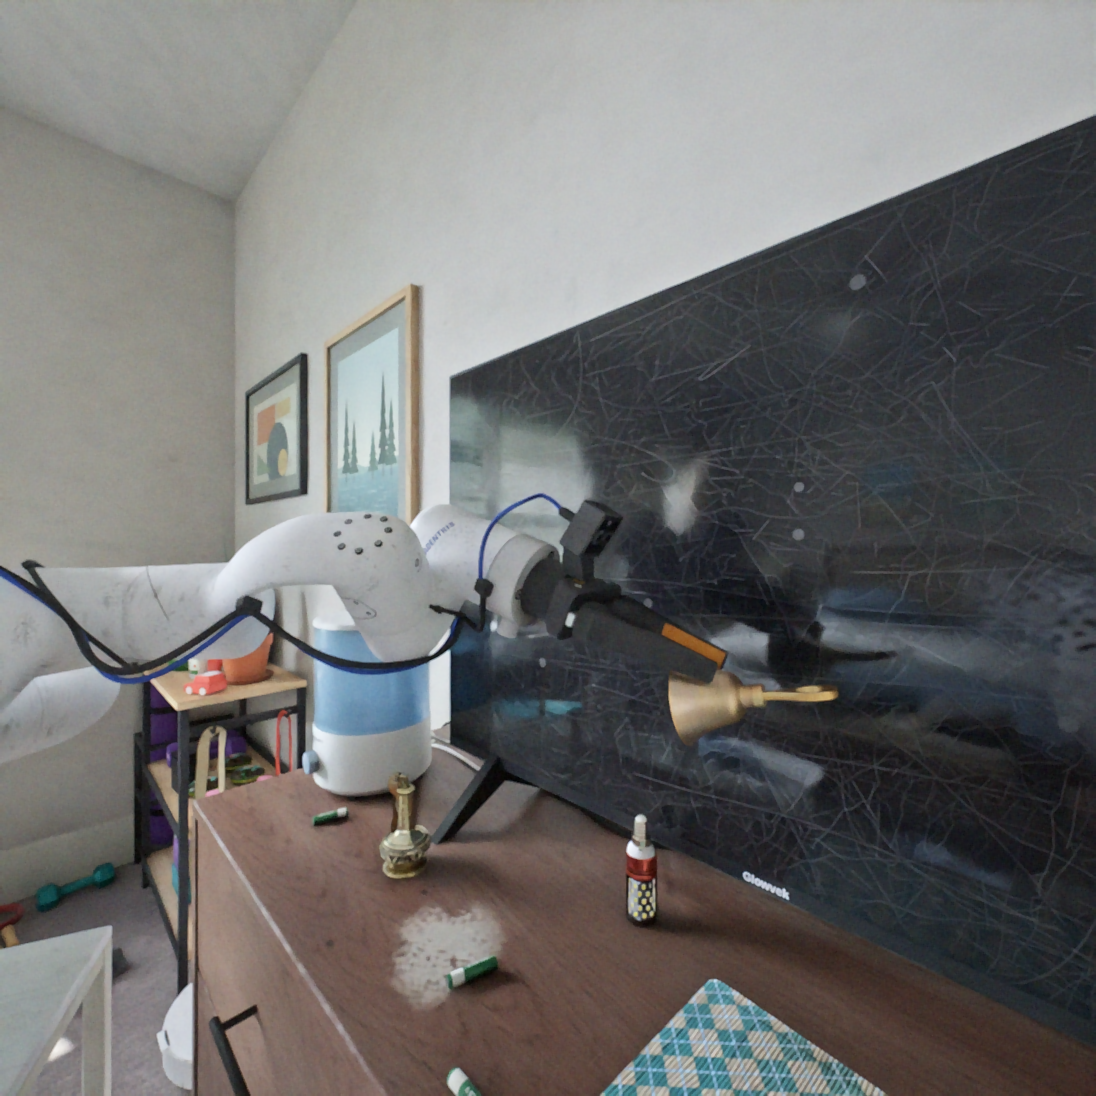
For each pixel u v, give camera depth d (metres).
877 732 0.389
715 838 0.480
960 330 0.355
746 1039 0.379
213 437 2.222
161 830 1.937
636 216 0.773
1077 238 0.315
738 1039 0.379
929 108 0.521
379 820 0.688
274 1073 0.502
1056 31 0.457
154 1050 1.257
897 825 0.379
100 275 1.965
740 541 0.464
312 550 0.381
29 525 1.825
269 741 1.942
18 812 1.801
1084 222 0.313
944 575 0.360
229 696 1.485
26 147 1.827
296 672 1.748
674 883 0.558
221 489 2.242
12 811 1.791
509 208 0.978
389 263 1.304
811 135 0.600
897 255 0.381
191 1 1.440
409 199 1.237
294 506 1.766
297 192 1.756
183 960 1.406
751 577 0.457
